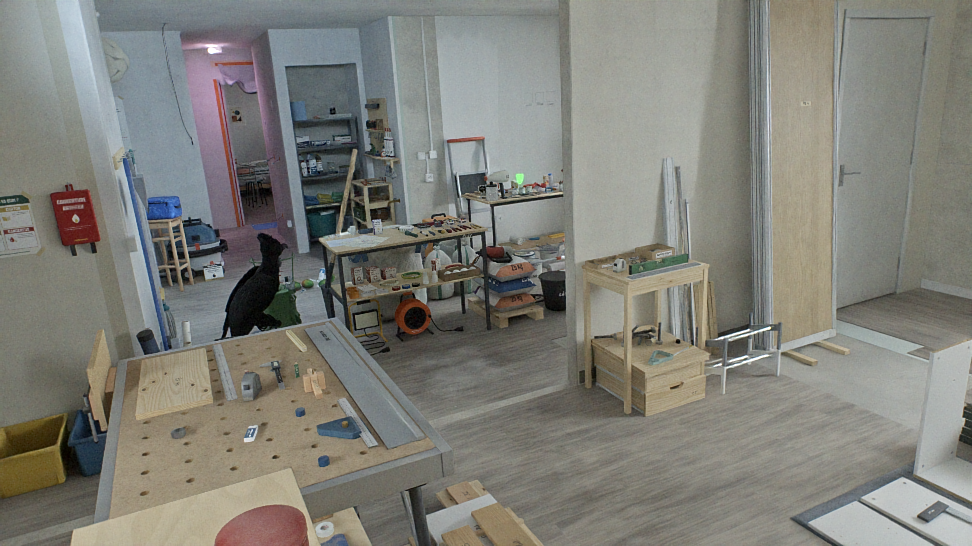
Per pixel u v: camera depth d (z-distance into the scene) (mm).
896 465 2926
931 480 2772
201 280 6757
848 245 4731
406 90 6730
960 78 4726
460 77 6957
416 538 1730
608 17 3423
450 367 4255
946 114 4851
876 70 4442
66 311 3384
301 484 1461
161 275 7072
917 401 3471
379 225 4652
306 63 7275
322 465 1524
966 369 2801
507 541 2310
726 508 2703
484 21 6935
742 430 3290
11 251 3219
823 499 2724
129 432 1745
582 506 2772
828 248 4186
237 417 1793
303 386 1963
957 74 4739
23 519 2913
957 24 4684
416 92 6782
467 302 5549
